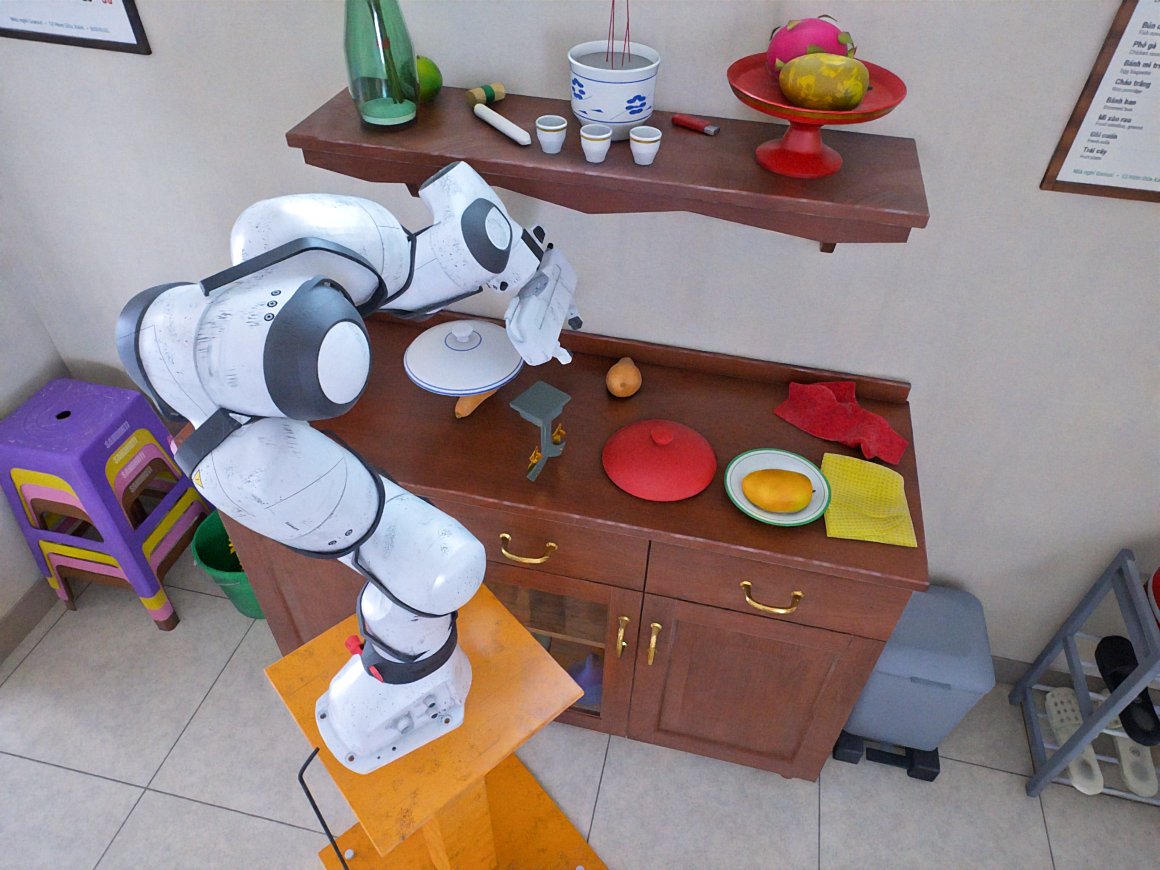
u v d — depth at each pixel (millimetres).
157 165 1555
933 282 1356
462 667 1127
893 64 1147
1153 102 1103
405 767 1061
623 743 1884
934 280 1353
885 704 1731
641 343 1559
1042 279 1310
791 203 1049
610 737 1894
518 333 1084
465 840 1469
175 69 1408
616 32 1201
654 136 1107
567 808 1769
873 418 1427
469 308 1618
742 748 1702
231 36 1344
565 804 1776
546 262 1160
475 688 1149
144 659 2013
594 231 1435
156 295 658
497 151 1126
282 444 672
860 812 1783
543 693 1146
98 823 1722
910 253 1330
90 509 1798
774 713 1570
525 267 1083
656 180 1073
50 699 1928
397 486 935
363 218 735
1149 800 1738
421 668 1029
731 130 1208
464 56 1277
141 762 1821
